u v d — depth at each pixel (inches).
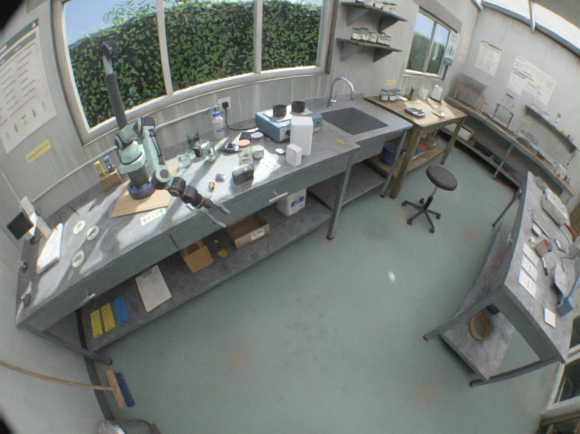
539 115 76.67
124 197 34.51
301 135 41.80
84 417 19.16
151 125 21.81
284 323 57.42
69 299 22.96
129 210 32.51
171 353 47.55
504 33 68.08
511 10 46.75
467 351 43.75
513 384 39.63
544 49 49.54
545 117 74.21
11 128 12.24
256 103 54.63
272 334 55.13
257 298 61.51
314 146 48.21
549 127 77.90
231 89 47.35
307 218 69.41
